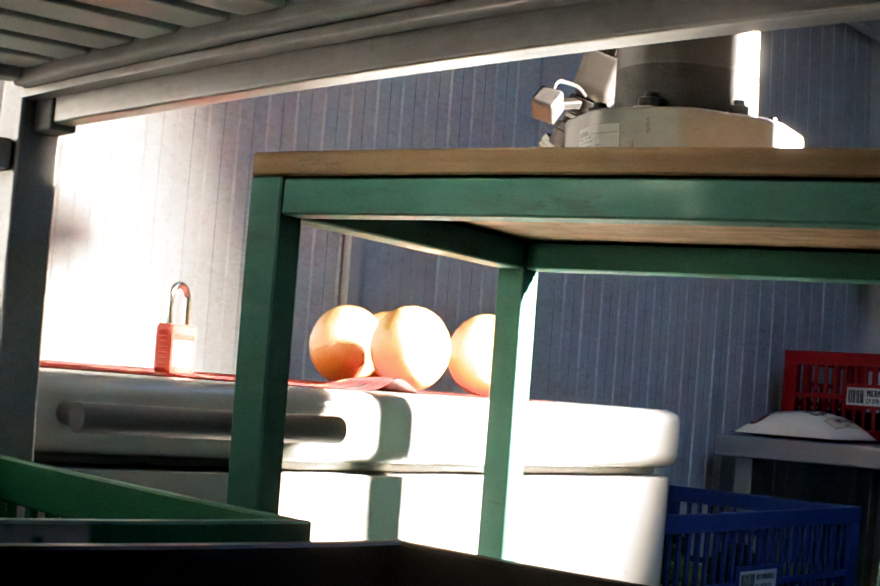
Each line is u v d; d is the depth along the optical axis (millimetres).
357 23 665
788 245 1122
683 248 1176
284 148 2077
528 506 1399
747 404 2896
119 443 1080
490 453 1248
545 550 1418
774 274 1136
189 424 1049
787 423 2661
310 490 1212
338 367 1486
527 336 1255
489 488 1246
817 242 1083
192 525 605
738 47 970
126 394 1082
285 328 956
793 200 776
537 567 545
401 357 1390
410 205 897
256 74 742
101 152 1866
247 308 952
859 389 2761
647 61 974
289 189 944
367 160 914
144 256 1915
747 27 536
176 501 712
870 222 754
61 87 862
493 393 1251
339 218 944
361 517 1252
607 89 1402
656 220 819
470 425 1336
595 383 2561
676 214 810
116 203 1882
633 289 2631
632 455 1503
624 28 570
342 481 1236
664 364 2700
